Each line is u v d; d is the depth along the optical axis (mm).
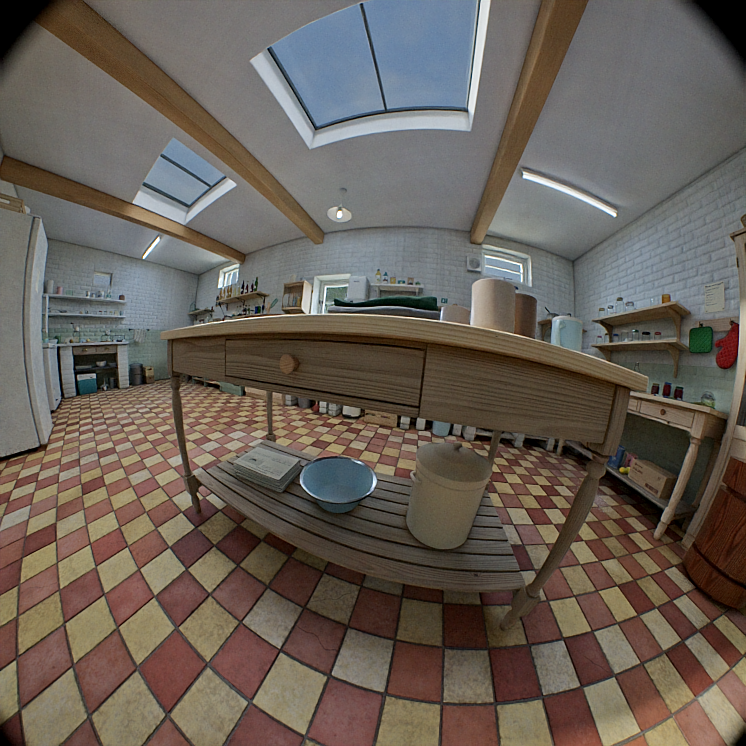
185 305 3488
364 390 339
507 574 416
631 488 799
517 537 728
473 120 678
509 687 174
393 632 392
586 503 245
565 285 1862
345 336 335
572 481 1132
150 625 169
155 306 2686
